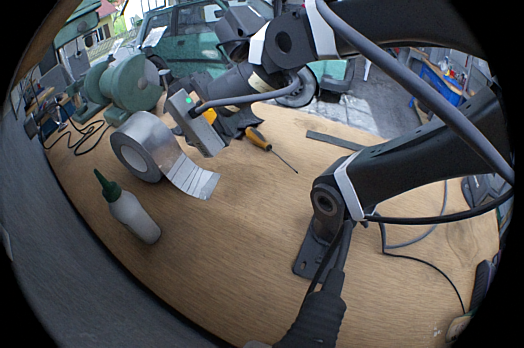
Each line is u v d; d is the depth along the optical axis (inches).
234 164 17.78
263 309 9.93
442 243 10.97
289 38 6.92
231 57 9.98
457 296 7.29
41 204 6.00
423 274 9.77
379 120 85.48
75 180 17.19
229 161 18.05
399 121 85.91
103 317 3.45
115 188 9.44
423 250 11.03
